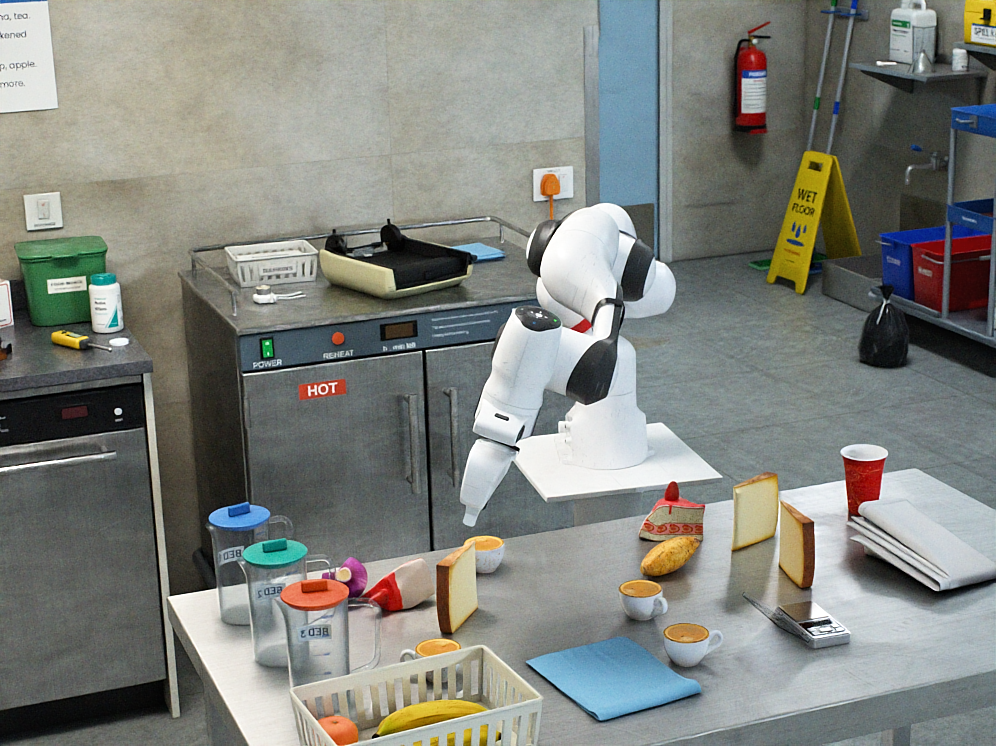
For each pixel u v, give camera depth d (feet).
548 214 16.184
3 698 13.443
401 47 15.277
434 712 7.768
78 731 13.847
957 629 8.675
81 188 14.605
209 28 14.644
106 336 13.740
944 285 22.608
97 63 14.392
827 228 27.023
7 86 14.166
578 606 9.062
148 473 13.405
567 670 8.327
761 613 8.918
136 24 14.424
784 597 9.096
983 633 8.624
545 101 15.887
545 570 9.520
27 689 13.494
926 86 25.459
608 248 9.306
